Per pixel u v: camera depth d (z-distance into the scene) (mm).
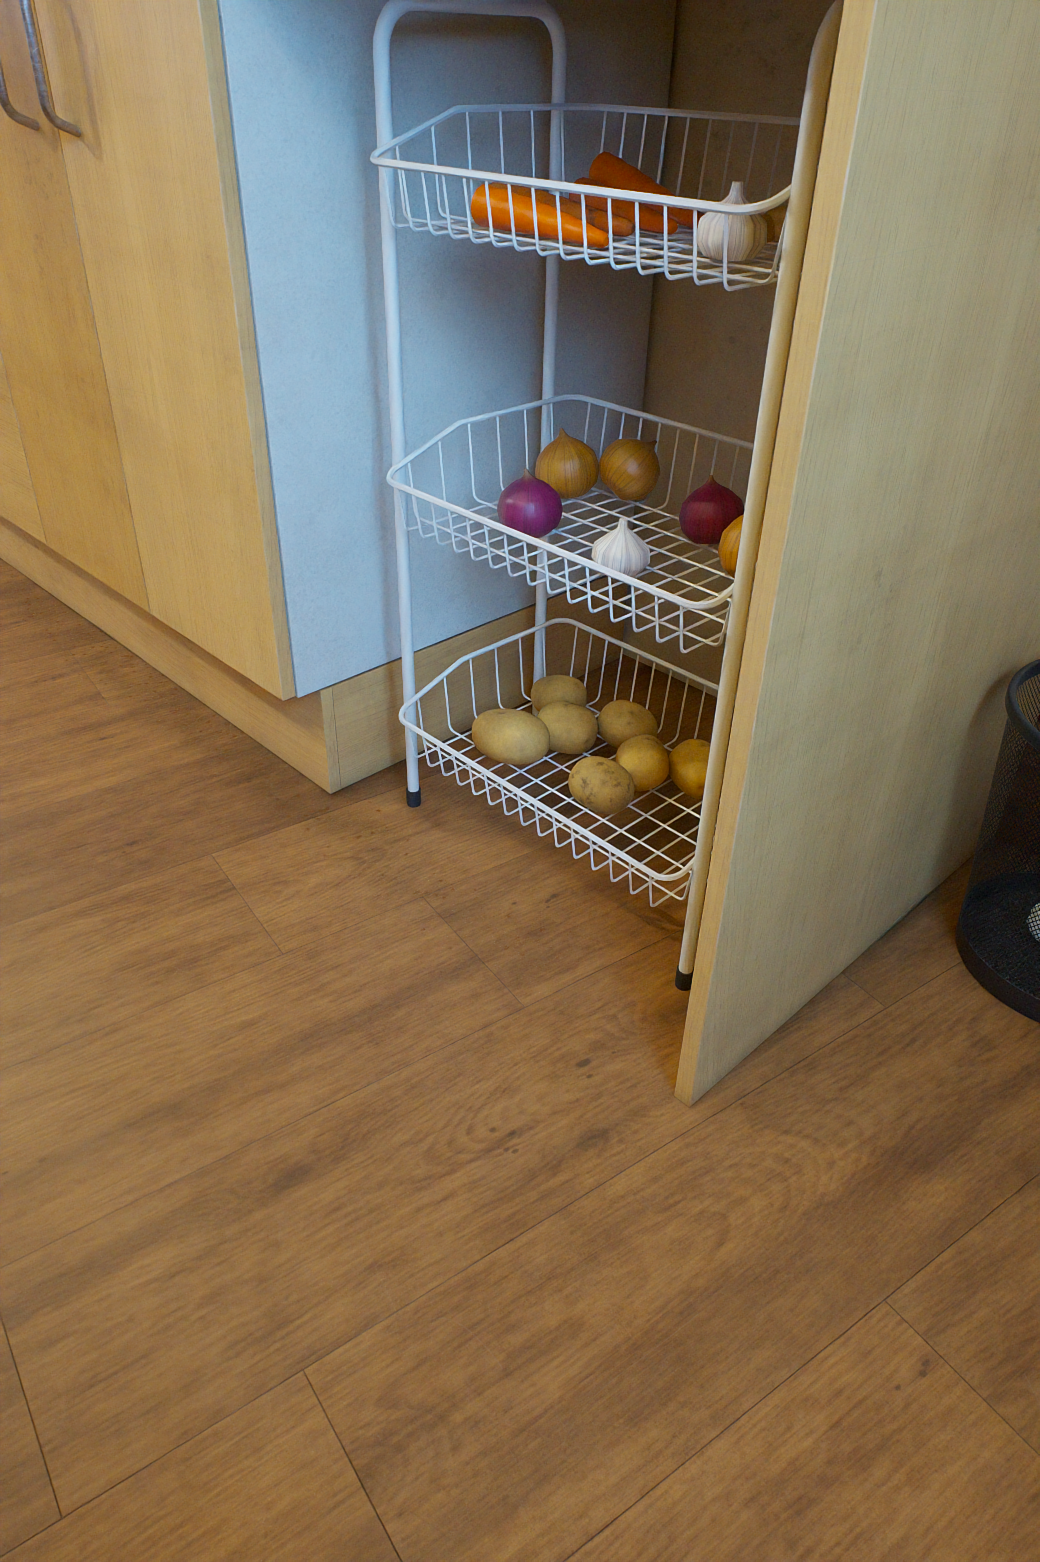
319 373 1055
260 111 908
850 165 532
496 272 1155
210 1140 901
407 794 1291
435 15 982
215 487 1122
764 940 894
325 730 1262
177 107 913
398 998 1039
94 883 1169
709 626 1495
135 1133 905
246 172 922
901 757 939
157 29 891
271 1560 653
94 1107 926
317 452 1092
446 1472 696
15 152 1154
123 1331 767
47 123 1081
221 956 1081
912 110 549
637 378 1386
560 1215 851
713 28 1165
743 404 1319
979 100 588
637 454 1094
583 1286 802
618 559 952
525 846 1241
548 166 1144
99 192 1060
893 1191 875
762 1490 691
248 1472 693
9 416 1459
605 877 1198
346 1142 902
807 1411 732
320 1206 852
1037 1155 907
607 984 1061
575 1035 1006
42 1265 806
